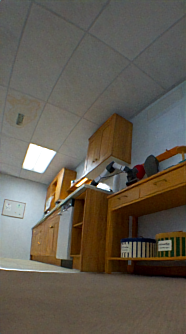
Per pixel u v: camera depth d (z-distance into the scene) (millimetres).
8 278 670
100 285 783
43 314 293
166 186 1201
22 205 4252
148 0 822
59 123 2475
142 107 2227
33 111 2124
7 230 3907
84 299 469
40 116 2253
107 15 955
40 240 3248
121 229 1982
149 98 2057
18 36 993
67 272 1395
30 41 1084
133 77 1719
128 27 1087
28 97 1844
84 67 1536
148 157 1833
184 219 1504
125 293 607
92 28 1073
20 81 1556
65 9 846
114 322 295
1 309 269
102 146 2278
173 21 1005
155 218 1770
